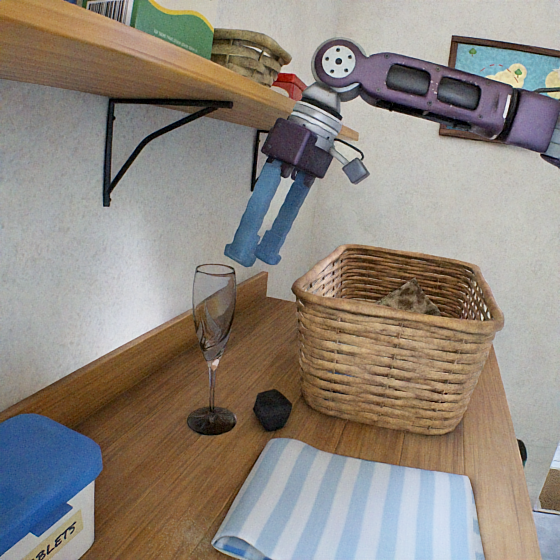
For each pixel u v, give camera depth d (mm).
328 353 612
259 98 473
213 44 542
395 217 1508
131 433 531
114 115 532
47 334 479
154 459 491
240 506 417
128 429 537
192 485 461
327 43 471
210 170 812
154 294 702
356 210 1532
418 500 481
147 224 653
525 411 1549
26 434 333
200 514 421
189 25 431
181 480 466
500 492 513
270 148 479
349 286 1006
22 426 342
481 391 785
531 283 1453
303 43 1146
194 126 728
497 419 692
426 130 1424
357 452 571
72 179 484
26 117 395
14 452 307
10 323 420
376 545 407
